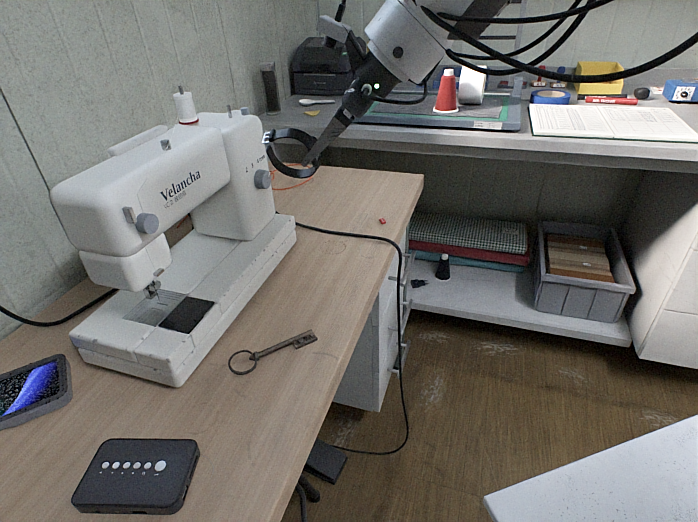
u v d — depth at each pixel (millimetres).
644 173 1539
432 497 1184
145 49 912
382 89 501
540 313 1529
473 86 1164
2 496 482
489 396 1448
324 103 1431
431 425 1368
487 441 1314
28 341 690
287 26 1474
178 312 646
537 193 1797
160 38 946
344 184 1130
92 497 457
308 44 1515
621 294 1395
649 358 1335
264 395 580
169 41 972
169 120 1008
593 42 1451
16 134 690
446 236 1728
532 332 1685
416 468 1254
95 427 551
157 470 478
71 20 749
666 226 1289
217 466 500
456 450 1294
